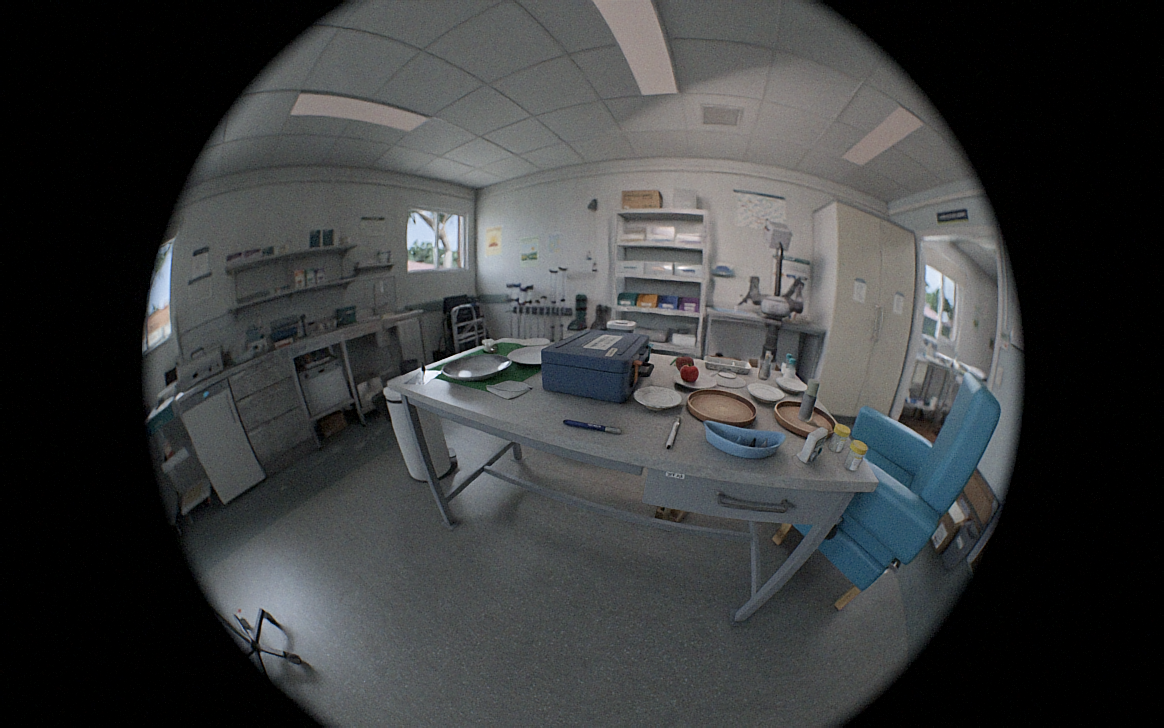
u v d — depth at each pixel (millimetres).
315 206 1322
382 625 510
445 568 876
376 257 2187
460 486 1187
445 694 327
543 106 1394
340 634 364
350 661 273
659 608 748
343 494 1125
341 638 349
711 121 1373
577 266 3075
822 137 961
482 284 3695
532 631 661
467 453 1718
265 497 785
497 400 730
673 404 659
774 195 1940
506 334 3792
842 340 1661
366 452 1563
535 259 3246
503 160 2380
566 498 1159
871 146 643
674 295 2756
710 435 520
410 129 1297
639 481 1504
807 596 593
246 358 822
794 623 500
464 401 717
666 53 705
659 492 554
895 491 374
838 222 1358
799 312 1597
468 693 360
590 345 813
